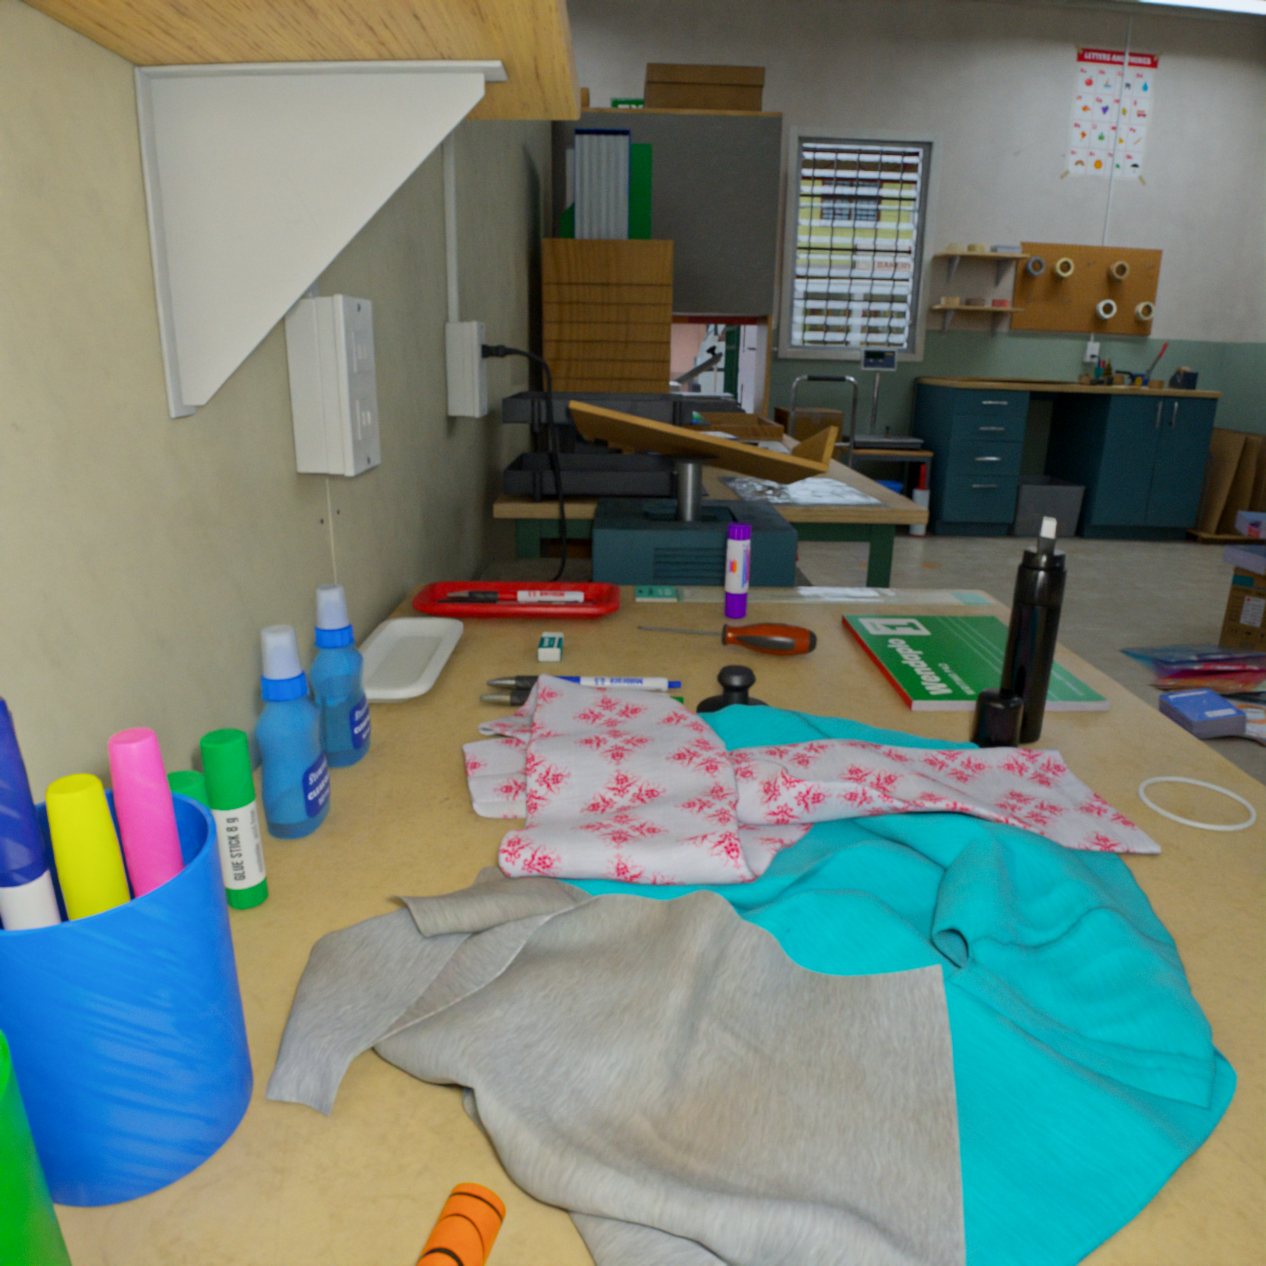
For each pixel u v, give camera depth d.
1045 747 0.554
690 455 1.168
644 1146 0.258
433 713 0.592
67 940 0.212
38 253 0.323
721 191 2.680
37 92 0.315
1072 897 0.357
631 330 2.040
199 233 0.412
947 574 4.121
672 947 0.319
